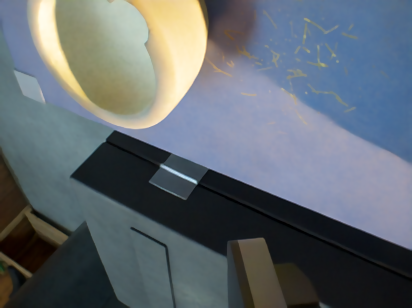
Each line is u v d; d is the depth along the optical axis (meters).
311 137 0.329
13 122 2.175
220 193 0.674
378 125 0.288
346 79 0.277
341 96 0.288
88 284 1.482
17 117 2.105
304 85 0.299
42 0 0.265
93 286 1.489
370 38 0.248
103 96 0.324
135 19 0.318
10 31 0.445
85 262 1.518
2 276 3.009
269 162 0.374
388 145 0.295
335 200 0.363
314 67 0.284
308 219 0.639
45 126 2.001
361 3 0.236
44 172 2.418
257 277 0.070
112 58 0.334
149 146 0.735
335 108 0.298
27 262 3.094
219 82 0.339
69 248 1.573
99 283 1.505
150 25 0.234
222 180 0.688
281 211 0.649
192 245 0.616
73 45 0.320
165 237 0.646
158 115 0.283
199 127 0.391
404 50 0.241
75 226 2.788
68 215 2.710
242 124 0.359
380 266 0.591
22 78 0.498
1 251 2.836
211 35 0.311
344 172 0.335
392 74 0.256
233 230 0.626
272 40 0.287
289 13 0.266
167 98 0.267
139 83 0.327
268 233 0.623
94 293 1.481
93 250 1.554
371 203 0.343
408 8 0.223
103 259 0.894
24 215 2.985
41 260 3.109
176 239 0.630
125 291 0.981
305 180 0.366
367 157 0.313
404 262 0.589
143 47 0.327
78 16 0.311
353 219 0.368
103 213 0.711
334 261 0.592
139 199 0.660
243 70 0.318
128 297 1.006
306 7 0.256
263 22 0.280
